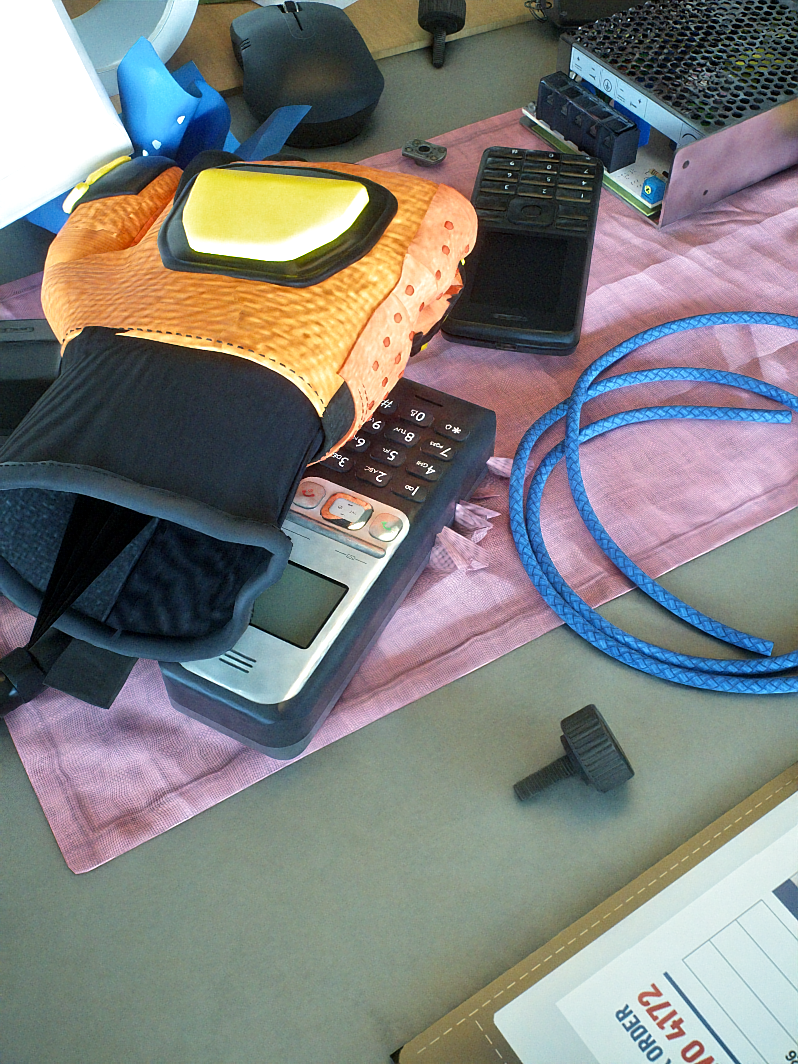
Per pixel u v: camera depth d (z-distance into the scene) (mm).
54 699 358
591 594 382
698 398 437
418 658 367
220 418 318
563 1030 297
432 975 308
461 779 343
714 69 508
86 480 298
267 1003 304
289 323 341
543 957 308
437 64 579
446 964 310
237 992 305
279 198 371
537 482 403
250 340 333
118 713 355
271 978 308
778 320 458
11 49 427
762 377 443
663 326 454
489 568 387
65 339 352
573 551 393
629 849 329
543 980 304
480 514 394
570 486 405
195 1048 297
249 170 391
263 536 299
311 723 340
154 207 413
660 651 364
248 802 338
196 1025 300
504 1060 292
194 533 359
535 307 449
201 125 475
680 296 473
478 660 367
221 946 313
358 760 346
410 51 590
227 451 314
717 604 381
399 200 375
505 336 439
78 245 396
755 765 345
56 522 357
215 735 351
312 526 368
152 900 321
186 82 513
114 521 338
